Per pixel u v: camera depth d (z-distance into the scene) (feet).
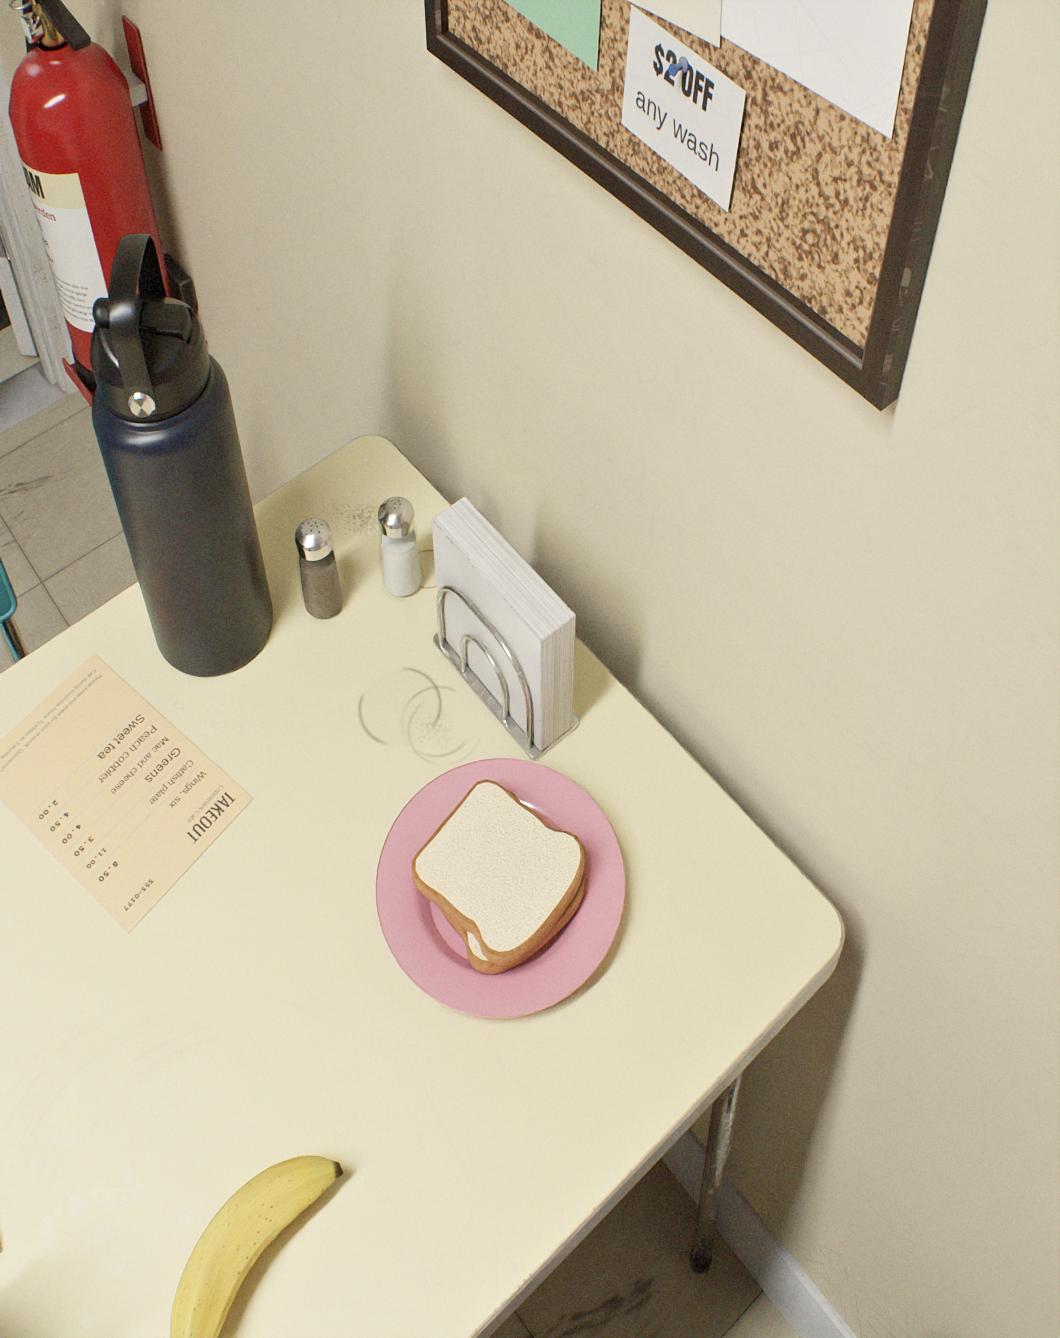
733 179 2.537
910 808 3.024
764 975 3.222
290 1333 2.731
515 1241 2.852
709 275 2.778
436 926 3.265
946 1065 3.379
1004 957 2.972
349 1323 2.746
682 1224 5.278
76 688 3.680
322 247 4.328
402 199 3.733
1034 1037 3.009
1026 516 2.345
